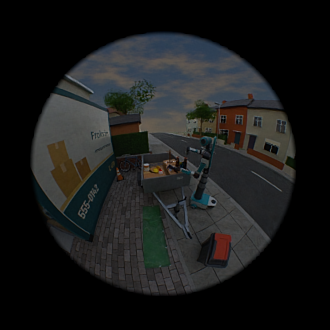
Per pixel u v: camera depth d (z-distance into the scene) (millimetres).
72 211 536
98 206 1225
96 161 1485
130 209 1422
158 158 2538
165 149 5721
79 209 688
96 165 1472
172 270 426
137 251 679
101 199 1419
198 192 1340
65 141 578
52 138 336
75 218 536
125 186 2100
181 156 4286
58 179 440
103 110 1644
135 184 2201
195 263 476
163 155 2534
